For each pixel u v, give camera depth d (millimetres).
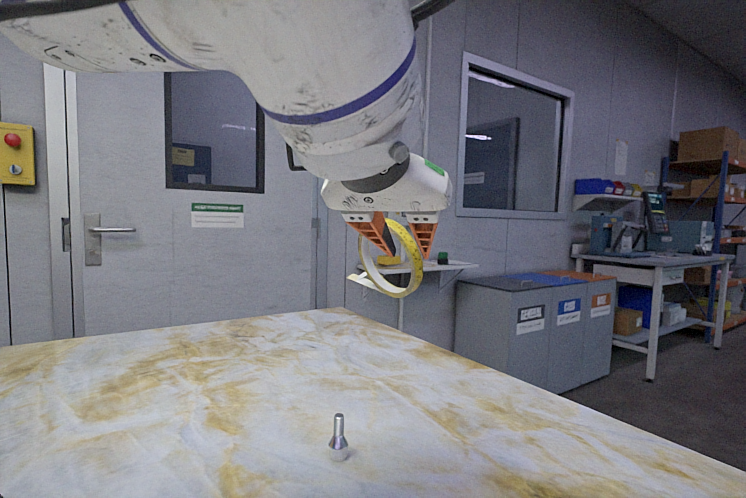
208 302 1674
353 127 215
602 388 2672
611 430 519
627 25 3442
